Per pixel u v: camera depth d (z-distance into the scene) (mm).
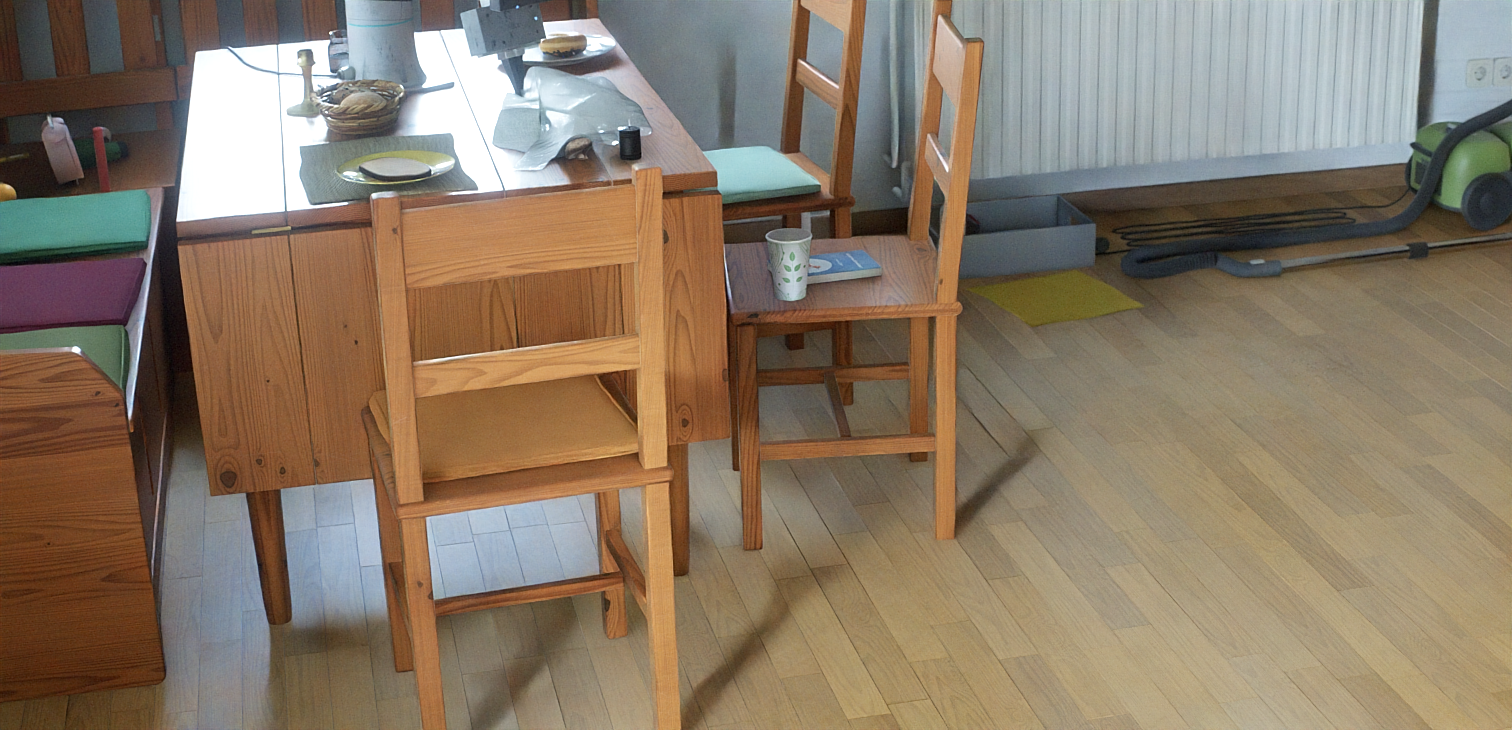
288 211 3269
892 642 3472
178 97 4912
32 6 4858
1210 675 3334
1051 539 3809
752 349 3663
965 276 5151
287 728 3264
